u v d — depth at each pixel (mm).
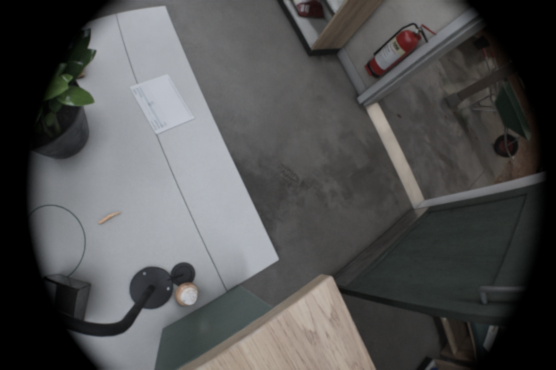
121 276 438
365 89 1919
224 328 332
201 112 591
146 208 488
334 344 326
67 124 355
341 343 331
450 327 1673
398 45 1395
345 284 1291
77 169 442
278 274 1332
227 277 528
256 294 1254
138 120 520
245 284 1242
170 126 548
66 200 421
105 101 495
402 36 1353
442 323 1664
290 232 1425
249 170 1403
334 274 1488
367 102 1955
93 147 465
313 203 1544
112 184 468
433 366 1566
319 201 1568
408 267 1145
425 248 1230
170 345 345
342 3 1520
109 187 465
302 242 1444
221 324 351
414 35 1331
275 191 1445
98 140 473
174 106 563
